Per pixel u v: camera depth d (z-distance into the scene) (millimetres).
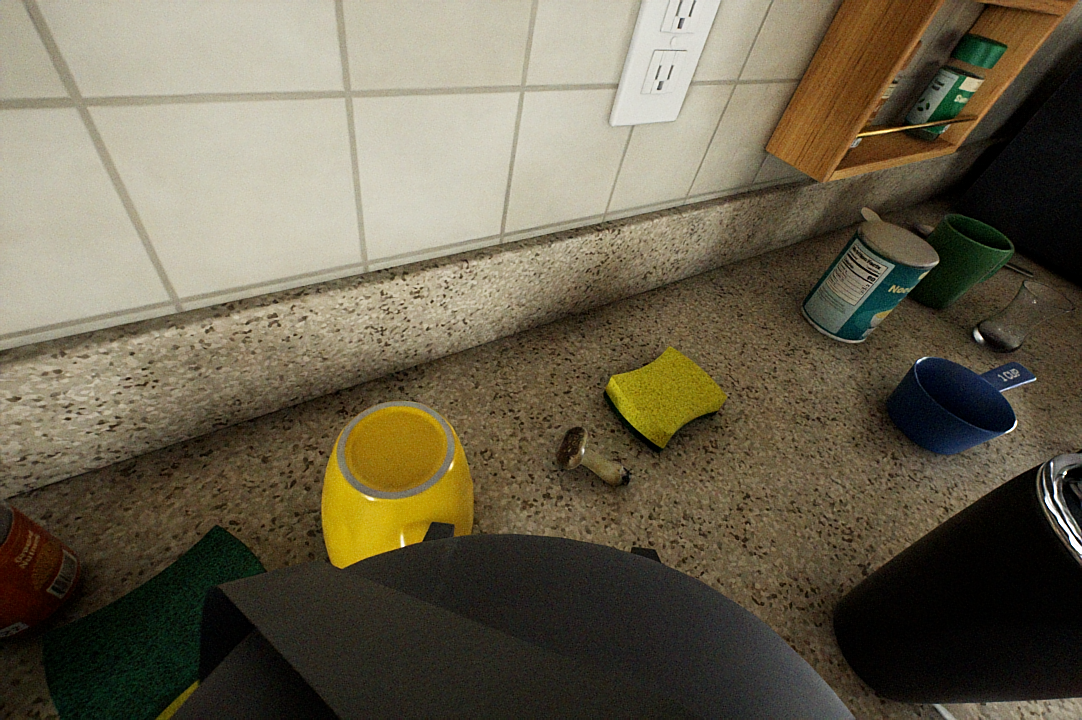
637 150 395
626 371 453
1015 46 538
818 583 342
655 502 363
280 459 333
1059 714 311
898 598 267
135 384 279
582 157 367
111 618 234
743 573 337
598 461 359
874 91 406
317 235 292
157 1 188
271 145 244
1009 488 227
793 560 351
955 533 243
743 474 396
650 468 383
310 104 241
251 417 347
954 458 452
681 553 339
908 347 564
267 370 325
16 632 234
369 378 388
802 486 398
